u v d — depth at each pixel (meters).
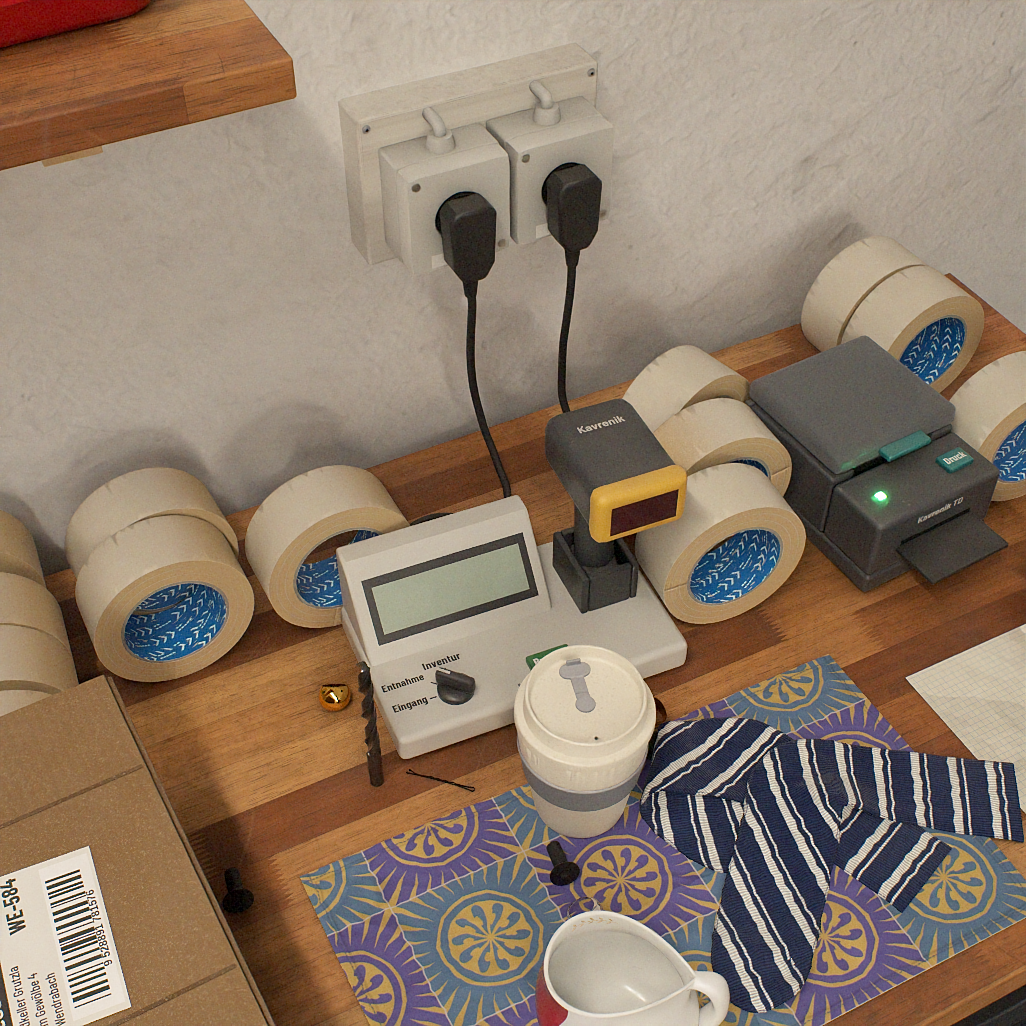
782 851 0.955
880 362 1.169
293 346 1.171
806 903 0.928
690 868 0.952
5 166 0.648
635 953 0.879
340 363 1.205
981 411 1.136
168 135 0.997
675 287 1.326
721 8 1.143
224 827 0.978
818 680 1.064
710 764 1.005
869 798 0.978
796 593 1.128
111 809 0.780
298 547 1.030
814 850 0.955
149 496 1.040
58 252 1.013
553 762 0.888
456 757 1.019
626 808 0.986
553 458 0.997
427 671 1.036
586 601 1.065
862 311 1.233
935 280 1.226
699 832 0.967
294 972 0.902
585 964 0.878
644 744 0.897
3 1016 0.695
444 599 1.051
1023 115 1.398
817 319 1.274
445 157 1.026
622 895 0.938
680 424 1.101
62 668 0.968
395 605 1.041
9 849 0.763
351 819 0.982
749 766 1.004
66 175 0.978
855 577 1.123
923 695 1.054
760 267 1.360
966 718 1.039
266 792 0.998
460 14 1.037
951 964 0.902
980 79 1.332
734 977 0.891
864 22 1.220
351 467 1.074
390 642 1.043
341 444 1.263
